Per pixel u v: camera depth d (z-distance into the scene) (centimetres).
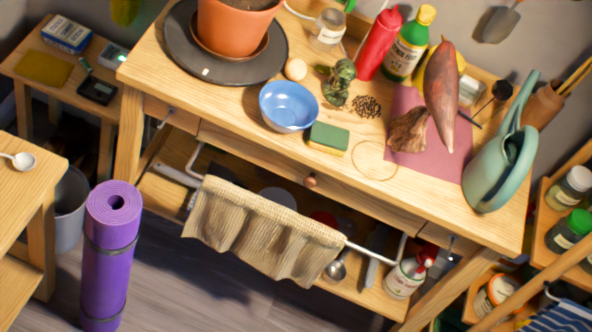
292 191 187.7
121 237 139.6
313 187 141.0
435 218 135.3
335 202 189.8
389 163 138.9
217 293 198.9
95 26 188.4
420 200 135.7
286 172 145.0
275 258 157.6
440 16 151.4
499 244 135.2
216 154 187.6
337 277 175.9
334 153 135.2
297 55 149.4
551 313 147.7
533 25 145.8
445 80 124.0
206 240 162.8
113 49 184.2
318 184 144.6
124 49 183.2
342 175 134.5
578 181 145.7
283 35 148.7
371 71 147.8
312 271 157.6
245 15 127.5
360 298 174.5
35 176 134.8
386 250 185.4
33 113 216.3
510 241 136.2
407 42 144.0
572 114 159.8
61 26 179.8
